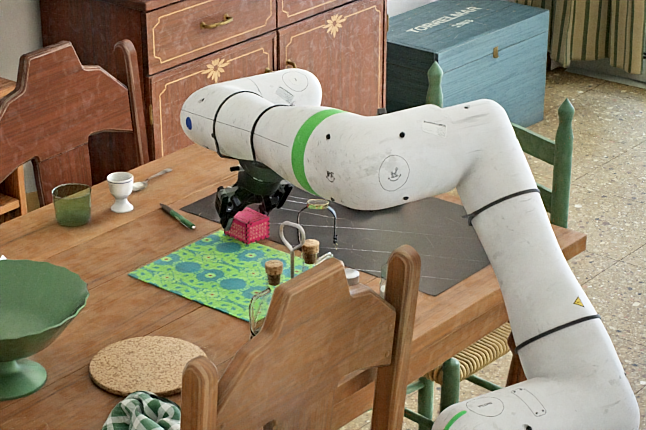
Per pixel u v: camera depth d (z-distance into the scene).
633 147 5.235
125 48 3.236
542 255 2.197
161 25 4.057
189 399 2.036
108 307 2.634
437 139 2.185
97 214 2.983
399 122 2.184
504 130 2.241
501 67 5.227
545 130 5.405
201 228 2.907
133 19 4.040
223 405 2.079
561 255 2.217
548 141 3.138
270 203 2.819
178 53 4.131
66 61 3.115
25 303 2.464
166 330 2.553
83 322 2.589
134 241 2.867
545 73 5.424
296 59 4.491
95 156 4.321
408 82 5.084
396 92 5.133
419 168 2.173
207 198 3.028
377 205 2.182
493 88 5.227
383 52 4.782
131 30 4.059
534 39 5.318
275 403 2.167
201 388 2.017
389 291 2.326
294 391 2.193
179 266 2.760
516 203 2.210
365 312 2.258
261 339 2.109
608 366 2.154
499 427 2.061
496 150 2.226
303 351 2.173
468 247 2.787
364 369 2.414
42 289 2.460
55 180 3.153
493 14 5.311
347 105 4.723
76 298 2.396
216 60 4.245
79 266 2.781
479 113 2.240
